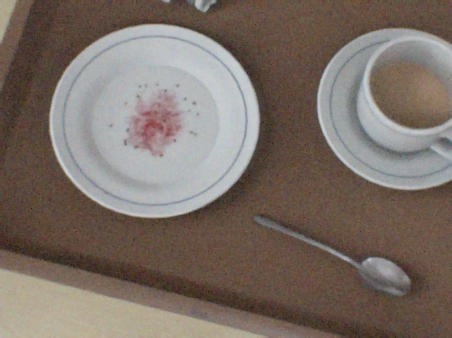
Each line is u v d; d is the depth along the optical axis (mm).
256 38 838
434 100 798
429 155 798
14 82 802
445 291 777
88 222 780
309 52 836
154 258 773
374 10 852
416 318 769
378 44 822
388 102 795
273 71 829
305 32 842
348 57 816
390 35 824
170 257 774
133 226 781
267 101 820
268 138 810
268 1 850
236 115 800
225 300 755
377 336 755
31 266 748
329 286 773
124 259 772
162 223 783
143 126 800
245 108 800
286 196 795
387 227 791
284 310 761
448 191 803
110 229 779
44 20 828
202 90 813
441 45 768
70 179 790
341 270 778
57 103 792
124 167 789
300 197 795
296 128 814
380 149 800
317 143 811
